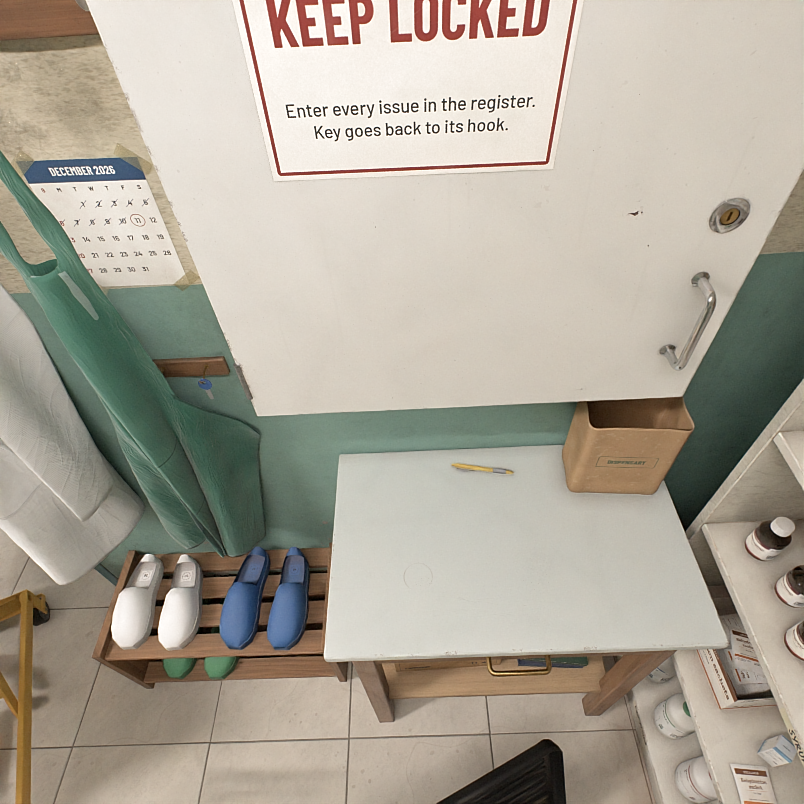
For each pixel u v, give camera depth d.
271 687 1.589
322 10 0.358
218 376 0.996
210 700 1.574
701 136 0.427
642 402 1.022
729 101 0.407
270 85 0.392
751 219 0.485
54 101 0.630
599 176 0.451
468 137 0.424
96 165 0.688
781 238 0.792
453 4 0.357
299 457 1.204
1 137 0.660
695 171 0.449
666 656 1.042
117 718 1.554
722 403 1.085
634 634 0.905
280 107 0.404
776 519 0.905
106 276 0.819
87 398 1.036
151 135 0.418
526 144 0.429
